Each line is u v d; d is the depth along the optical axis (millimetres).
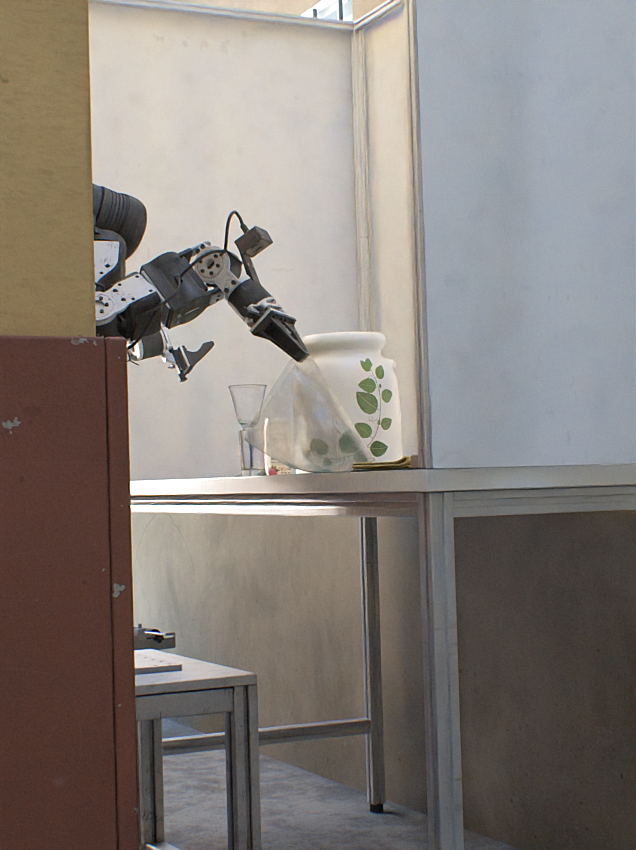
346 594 3771
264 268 3462
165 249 3361
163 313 2199
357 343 2443
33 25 1337
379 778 3477
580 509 1902
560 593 2946
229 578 4451
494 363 1831
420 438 1811
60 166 1342
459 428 1798
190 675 2313
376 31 3517
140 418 3332
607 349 1885
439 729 1802
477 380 1814
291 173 3503
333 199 3556
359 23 3540
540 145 1878
